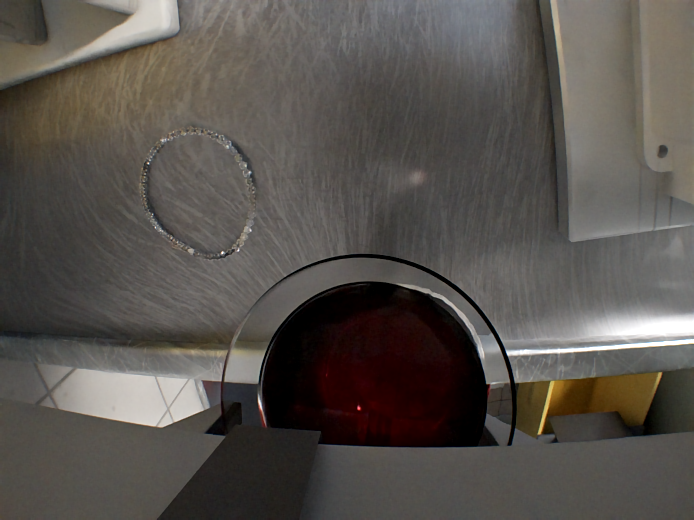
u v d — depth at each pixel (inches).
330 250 6.71
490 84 5.36
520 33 5.00
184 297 7.47
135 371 8.07
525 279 6.48
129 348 7.87
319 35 5.38
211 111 6.01
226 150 6.24
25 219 7.28
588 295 6.44
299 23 5.33
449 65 5.34
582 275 6.32
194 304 7.50
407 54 5.35
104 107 6.14
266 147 6.15
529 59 5.13
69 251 7.44
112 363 8.09
